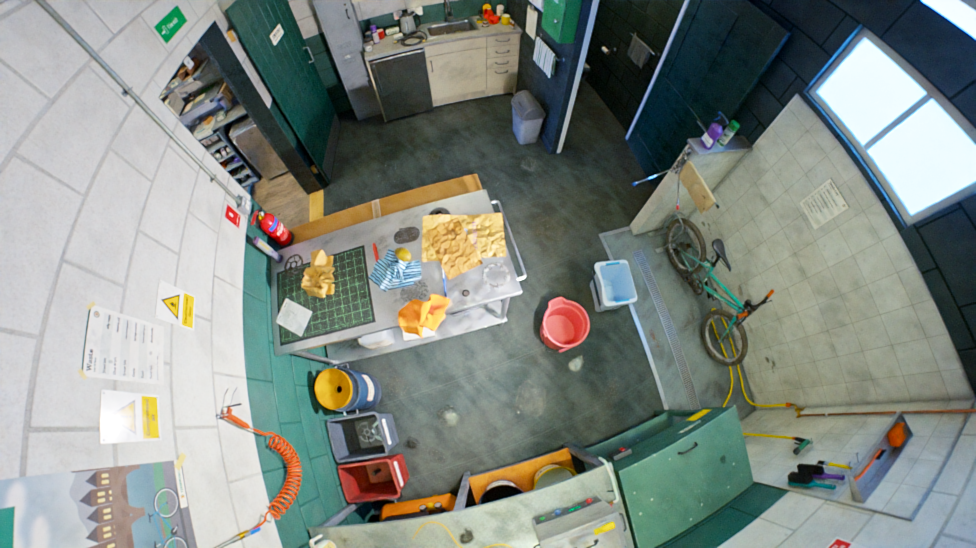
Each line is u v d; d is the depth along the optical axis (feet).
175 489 1.789
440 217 5.569
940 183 1.832
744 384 6.960
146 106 2.211
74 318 1.320
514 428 6.887
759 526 2.611
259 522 2.694
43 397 0.921
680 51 6.009
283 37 5.769
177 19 2.556
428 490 6.299
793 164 4.410
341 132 10.472
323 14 6.377
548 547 2.892
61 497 0.797
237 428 3.150
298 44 6.628
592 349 7.559
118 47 1.692
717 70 5.136
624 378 7.257
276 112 6.415
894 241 2.627
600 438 6.722
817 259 4.354
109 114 1.736
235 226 4.355
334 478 5.114
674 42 6.020
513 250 8.563
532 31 7.621
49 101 1.068
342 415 6.680
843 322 3.848
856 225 3.310
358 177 9.590
